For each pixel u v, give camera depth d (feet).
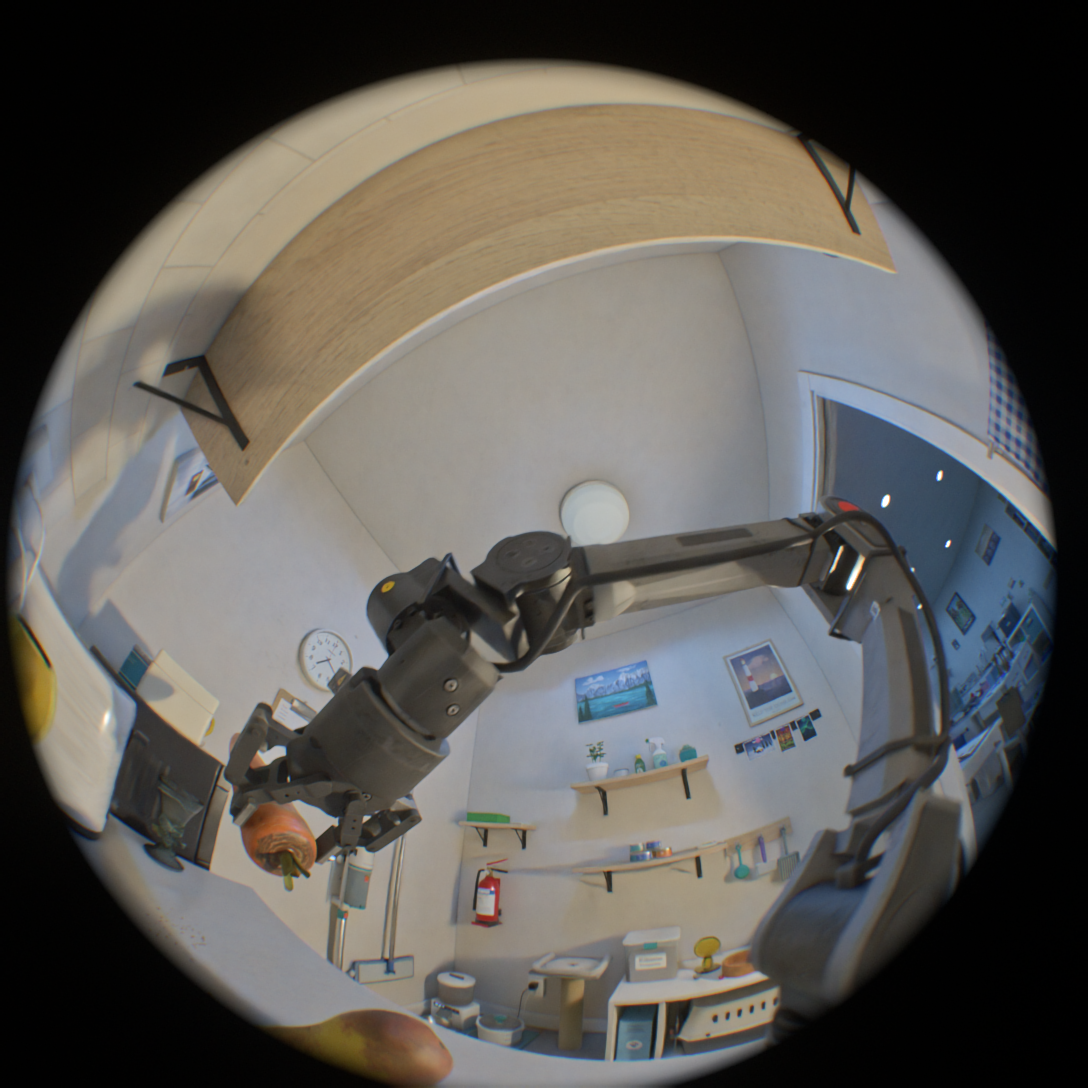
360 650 3.921
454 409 3.570
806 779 2.464
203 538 1.945
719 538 0.597
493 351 3.067
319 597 3.492
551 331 2.884
